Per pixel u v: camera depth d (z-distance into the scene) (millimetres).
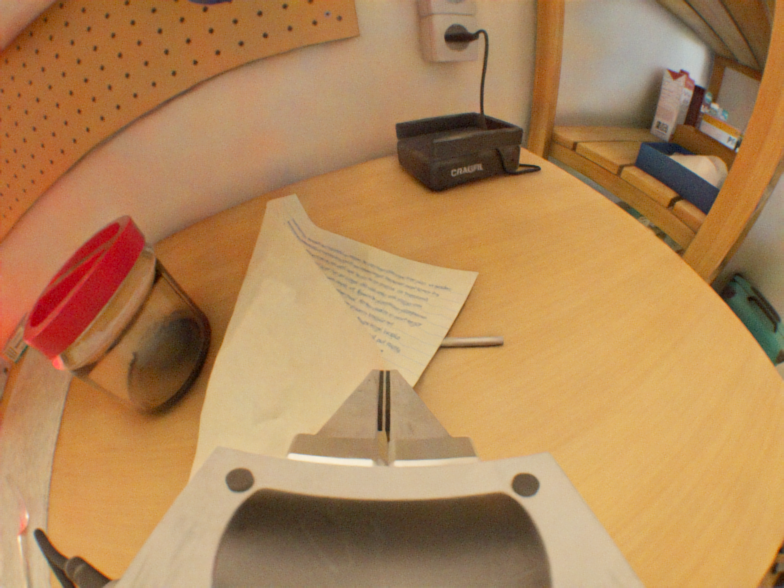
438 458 61
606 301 166
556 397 130
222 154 297
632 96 400
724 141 258
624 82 370
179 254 280
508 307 175
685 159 209
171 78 187
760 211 373
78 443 116
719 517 50
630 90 387
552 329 159
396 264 213
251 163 324
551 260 200
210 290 223
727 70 291
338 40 246
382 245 233
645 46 299
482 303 180
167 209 311
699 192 196
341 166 378
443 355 158
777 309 384
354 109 322
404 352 154
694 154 249
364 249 230
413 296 186
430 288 187
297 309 149
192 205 326
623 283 174
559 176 297
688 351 125
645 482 85
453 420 132
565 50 309
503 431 124
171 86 194
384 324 172
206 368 167
